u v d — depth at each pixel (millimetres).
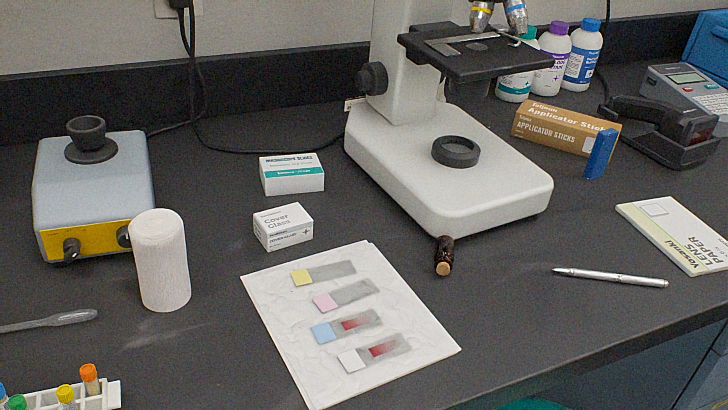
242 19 942
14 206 758
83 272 673
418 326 643
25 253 690
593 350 640
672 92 1131
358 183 863
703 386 952
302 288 675
